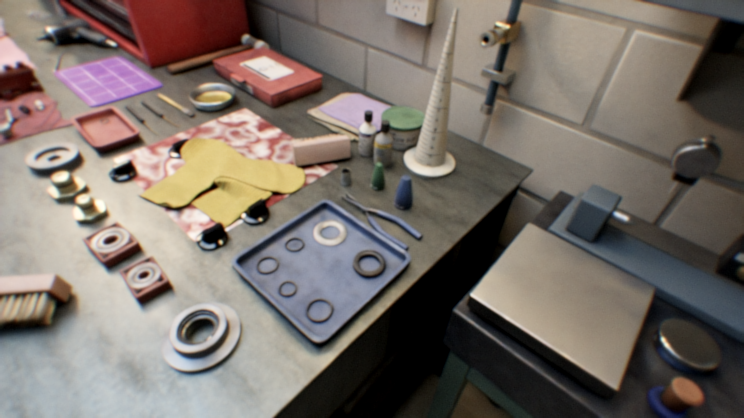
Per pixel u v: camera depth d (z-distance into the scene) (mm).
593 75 731
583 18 699
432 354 1269
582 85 752
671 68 648
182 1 1105
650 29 643
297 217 682
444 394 749
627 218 628
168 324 543
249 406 469
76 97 991
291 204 735
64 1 1458
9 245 632
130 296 573
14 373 485
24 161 792
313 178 795
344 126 917
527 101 841
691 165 592
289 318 536
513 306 544
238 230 680
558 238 646
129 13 1042
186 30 1150
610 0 660
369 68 1108
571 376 515
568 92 775
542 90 808
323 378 773
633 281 587
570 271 595
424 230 701
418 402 1349
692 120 662
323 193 763
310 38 1219
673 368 530
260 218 692
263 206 705
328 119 934
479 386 650
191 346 492
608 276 591
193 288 588
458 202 762
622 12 657
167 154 831
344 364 825
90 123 901
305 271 617
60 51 1191
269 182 763
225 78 1101
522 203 974
